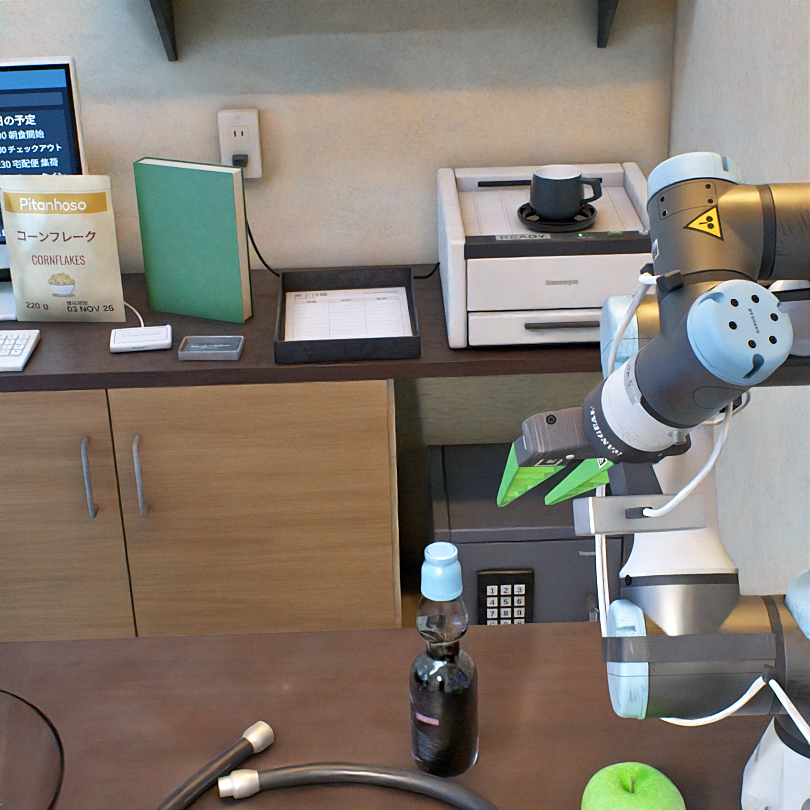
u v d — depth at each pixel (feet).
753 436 7.192
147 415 8.118
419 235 9.309
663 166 3.262
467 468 9.398
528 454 3.478
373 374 8.046
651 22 8.786
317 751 4.316
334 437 8.200
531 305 8.011
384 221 9.265
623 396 3.297
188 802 4.094
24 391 8.049
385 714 4.461
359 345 8.011
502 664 4.670
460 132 9.038
